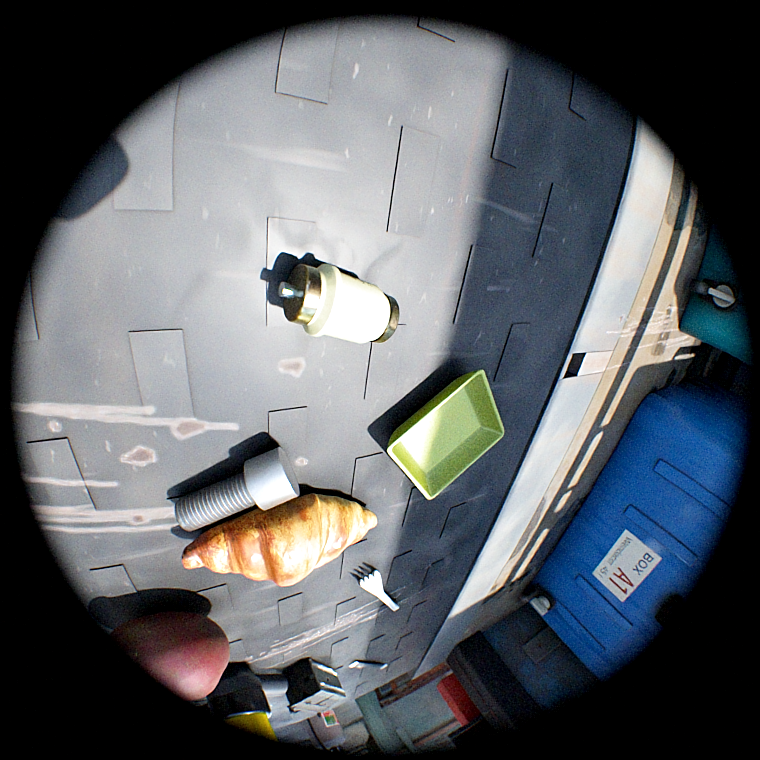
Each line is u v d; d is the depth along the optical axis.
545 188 0.200
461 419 0.259
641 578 0.487
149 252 0.120
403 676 1.946
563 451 0.414
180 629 0.186
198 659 0.175
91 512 0.153
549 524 0.544
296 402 0.186
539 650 0.693
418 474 0.253
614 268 0.280
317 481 0.224
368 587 0.319
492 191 0.182
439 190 0.167
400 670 0.575
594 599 0.563
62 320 0.114
